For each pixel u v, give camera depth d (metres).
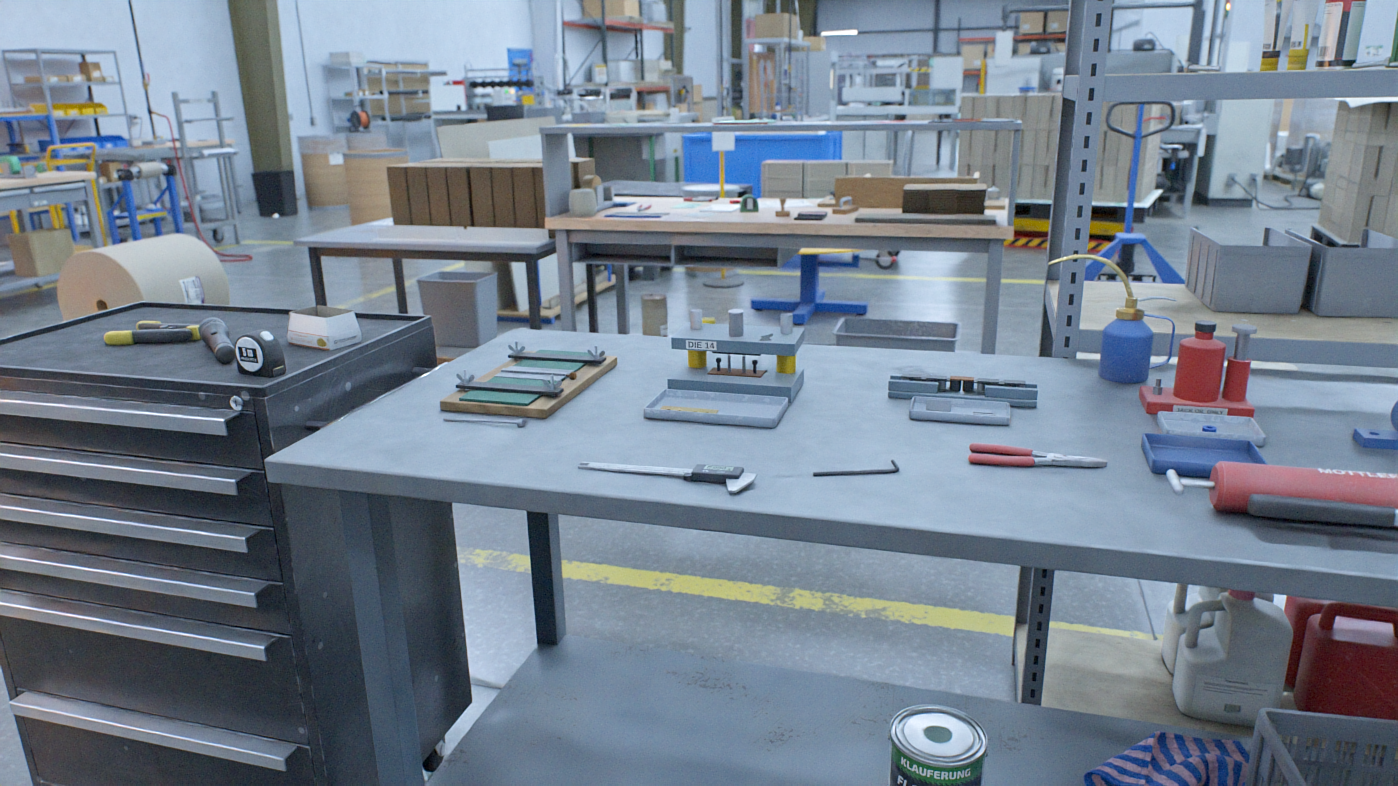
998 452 1.270
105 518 1.525
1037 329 5.495
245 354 1.476
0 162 6.512
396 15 15.626
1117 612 2.591
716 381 1.524
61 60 10.085
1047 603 1.864
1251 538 1.029
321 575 1.549
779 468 1.244
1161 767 1.675
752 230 3.738
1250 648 1.920
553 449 1.327
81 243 9.549
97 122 10.434
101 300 5.239
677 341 1.545
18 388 1.537
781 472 1.231
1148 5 10.107
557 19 19.928
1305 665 1.975
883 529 1.085
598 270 7.545
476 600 2.727
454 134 5.636
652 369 1.688
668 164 11.712
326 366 1.527
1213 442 1.259
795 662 2.402
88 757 1.762
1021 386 1.464
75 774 1.788
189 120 8.426
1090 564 1.029
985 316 3.610
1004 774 1.672
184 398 1.444
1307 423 1.359
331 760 1.606
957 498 1.143
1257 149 9.978
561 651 2.066
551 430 1.400
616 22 21.572
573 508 1.196
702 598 2.710
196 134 11.861
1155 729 1.778
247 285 7.272
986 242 3.546
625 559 2.942
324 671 1.573
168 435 1.475
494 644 2.509
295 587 1.492
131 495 1.535
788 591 2.736
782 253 3.866
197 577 1.529
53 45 9.989
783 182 7.606
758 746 1.757
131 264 5.136
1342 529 1.045
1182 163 10.037
